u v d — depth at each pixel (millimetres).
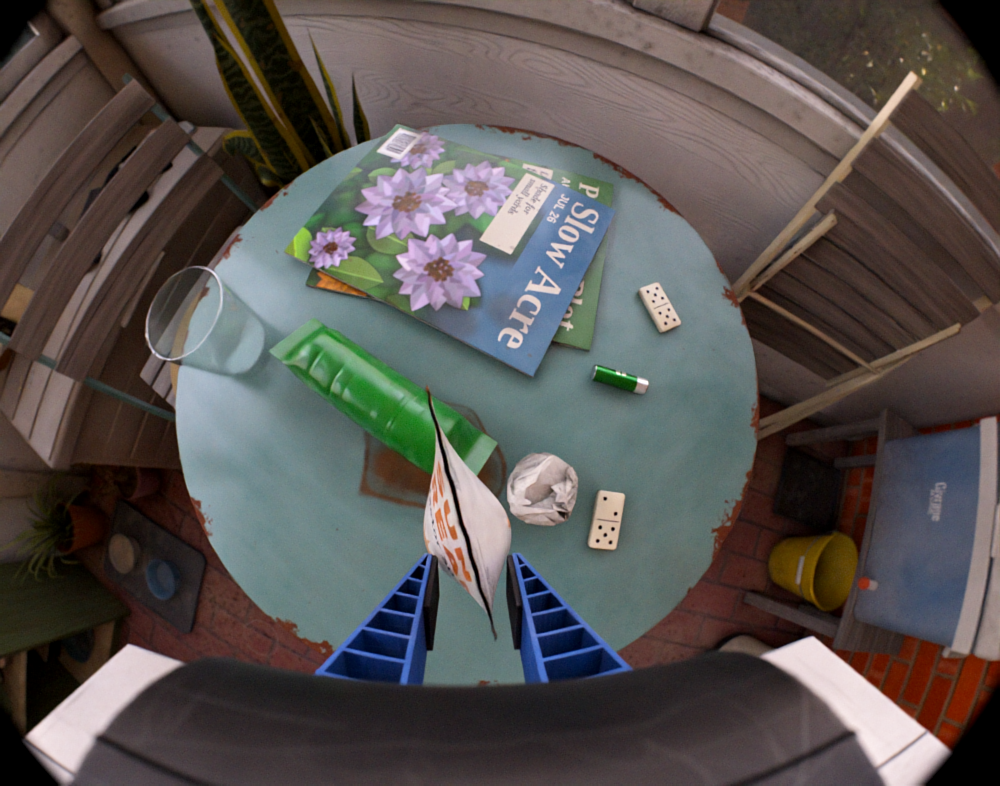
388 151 359
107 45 437
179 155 599
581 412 312
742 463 308
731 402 322
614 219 361
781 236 457
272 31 368
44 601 556
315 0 389
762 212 513
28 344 293
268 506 280
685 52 320
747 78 311
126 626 786
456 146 363
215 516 274
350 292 322
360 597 268
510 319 318
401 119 634
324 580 269
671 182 554
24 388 457
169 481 924
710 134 435
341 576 271
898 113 226
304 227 332
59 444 451
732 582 938
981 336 394
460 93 537
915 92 195
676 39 309
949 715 304
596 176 375
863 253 385
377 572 274
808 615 668
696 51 312
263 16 339
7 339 268
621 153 544
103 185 545
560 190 355
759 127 378
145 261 416
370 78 547
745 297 557
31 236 259
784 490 1006
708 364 329
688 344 333
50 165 481
